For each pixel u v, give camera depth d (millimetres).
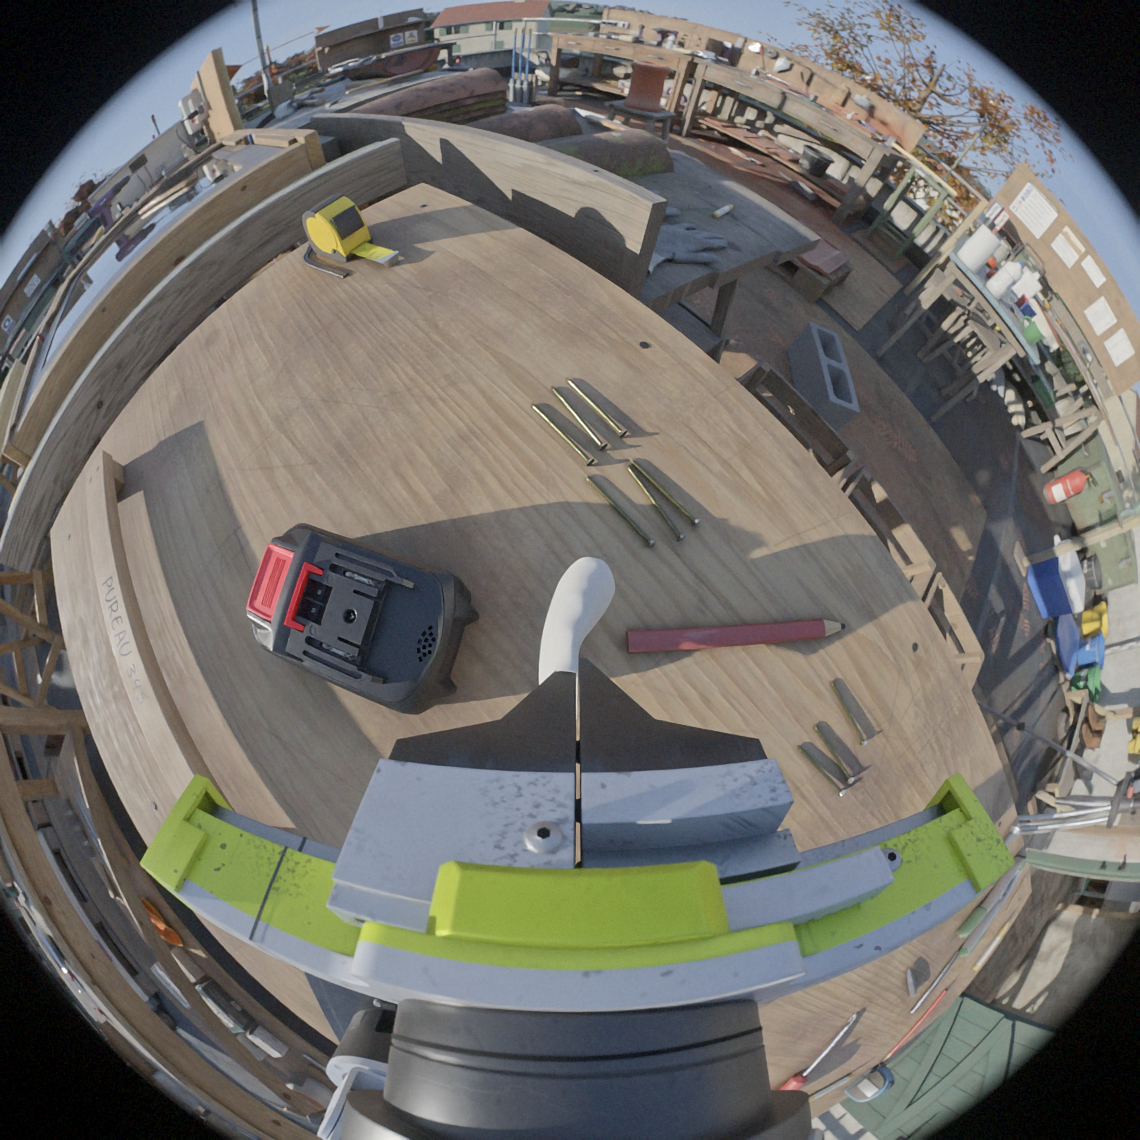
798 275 1417
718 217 542
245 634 217
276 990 147
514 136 544
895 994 177
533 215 399
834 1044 154
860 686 248
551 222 392
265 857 52
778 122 1645
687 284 486
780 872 57
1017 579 1334
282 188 338
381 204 317
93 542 176
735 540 261
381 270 289
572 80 1862
